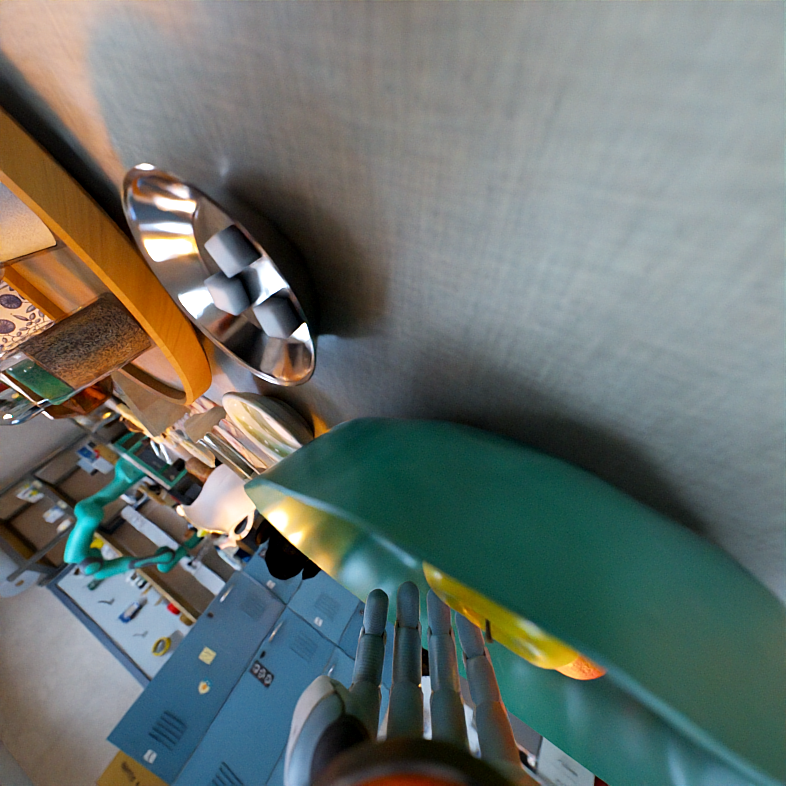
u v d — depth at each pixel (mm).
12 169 142
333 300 141
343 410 211
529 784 88
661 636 60
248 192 124
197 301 175
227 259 135
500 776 55
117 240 165
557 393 114
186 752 1816
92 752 2153
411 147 84
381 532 72
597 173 69
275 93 93
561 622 57
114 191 172
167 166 138
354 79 81
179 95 111
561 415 120
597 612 59
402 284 116
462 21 65
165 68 107
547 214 79
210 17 89
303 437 233
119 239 165
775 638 68
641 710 177
